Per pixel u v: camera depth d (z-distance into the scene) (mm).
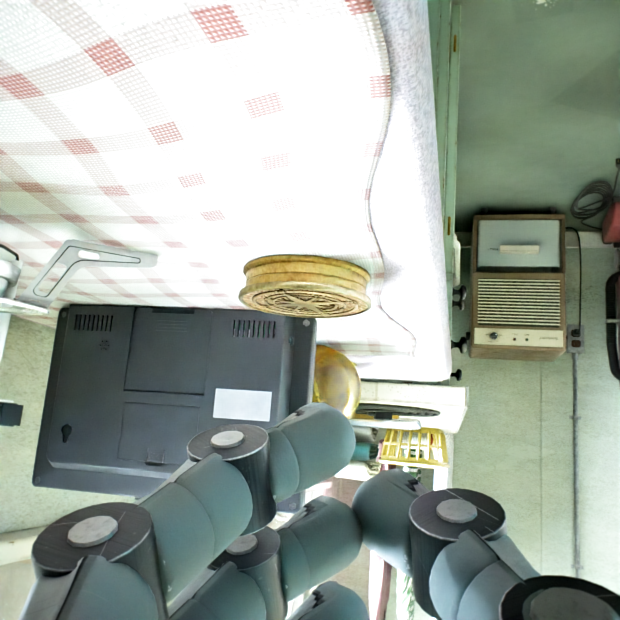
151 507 82
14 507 635
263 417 409
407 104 168
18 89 172
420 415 1166
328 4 128
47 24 143
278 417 409
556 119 1761
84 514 82
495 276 2313
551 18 1368
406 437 1723
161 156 203
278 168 207
